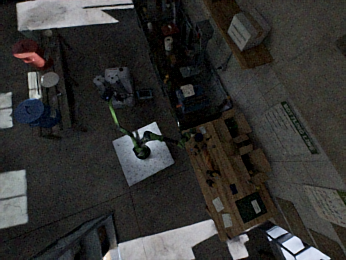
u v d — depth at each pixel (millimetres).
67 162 2237
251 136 1531
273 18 888
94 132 2400
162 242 1990
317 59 738
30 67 2236
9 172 2151
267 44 986
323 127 817
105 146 2341
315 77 774
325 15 653
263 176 1250
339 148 774
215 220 1410
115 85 1956
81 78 2693
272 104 1115
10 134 2318
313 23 705
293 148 1051
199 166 1557
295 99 921
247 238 2059
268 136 1277
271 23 910
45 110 1767
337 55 658
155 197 2155
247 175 1258
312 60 761
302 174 1059
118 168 2250
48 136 2095
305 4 711
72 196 2101
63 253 1115
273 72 1012
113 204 2098
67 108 2067
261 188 1523
